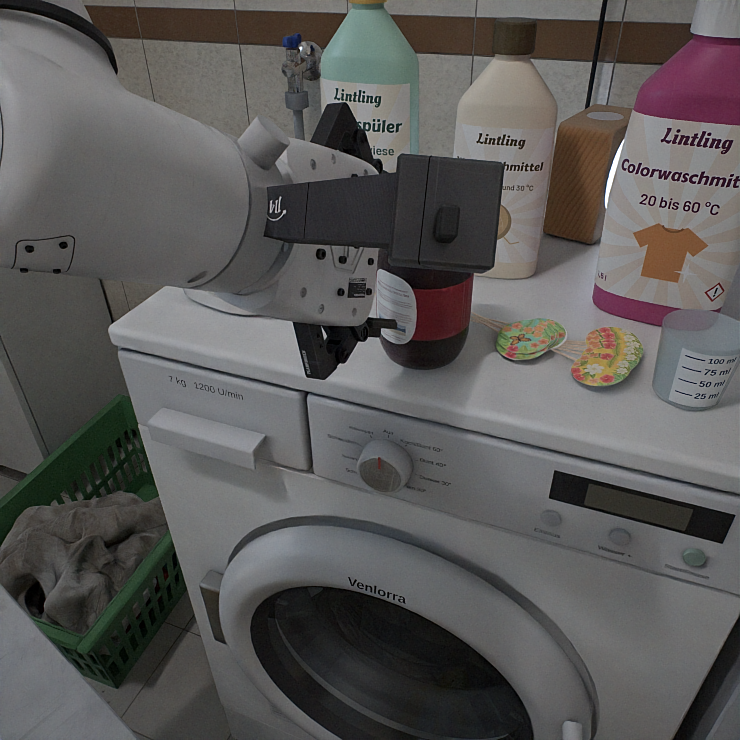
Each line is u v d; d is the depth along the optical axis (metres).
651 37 0.848
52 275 1.371
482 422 0.506
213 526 0.749
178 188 0.243
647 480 0.478
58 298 1.399
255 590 0.699
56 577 1.161
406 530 0.620
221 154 0.268
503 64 0.575
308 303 0.349
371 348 0.579
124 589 1.094
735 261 0.549
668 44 0.845
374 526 0.649
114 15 1.125
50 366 1.417
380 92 0.638
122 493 1.356
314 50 1.020
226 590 0.733
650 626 0.566
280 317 0.351
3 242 0.207
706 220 0.530
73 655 1.131
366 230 0.260
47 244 0.214
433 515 0.594
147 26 1.112
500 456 0.518
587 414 0.497
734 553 0.483
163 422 0.633
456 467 0.543
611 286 0.603
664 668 0.589
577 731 0.612
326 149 0.348
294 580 0.658
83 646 1.009
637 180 0.542
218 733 1.130
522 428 0.494
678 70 0.497
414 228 0.251
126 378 0.649
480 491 0.548
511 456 0.514
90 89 0.217
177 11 1.077
